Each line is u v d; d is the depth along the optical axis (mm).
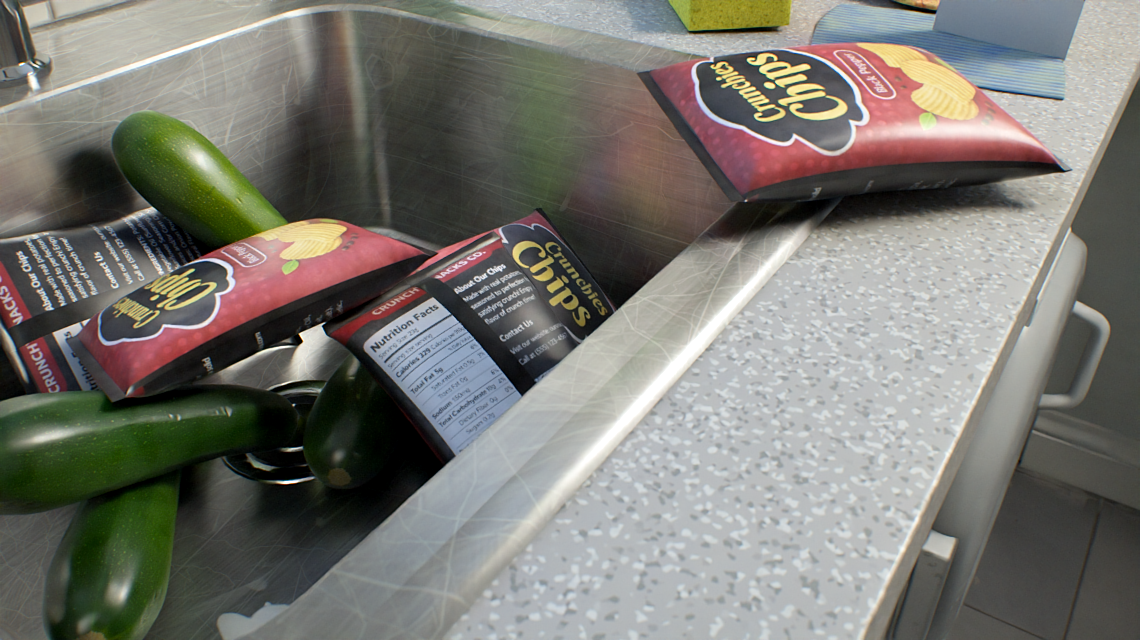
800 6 700
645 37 639
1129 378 1478
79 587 411
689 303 372
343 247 497
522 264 602
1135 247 1385
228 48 633
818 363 346
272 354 631
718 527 280
